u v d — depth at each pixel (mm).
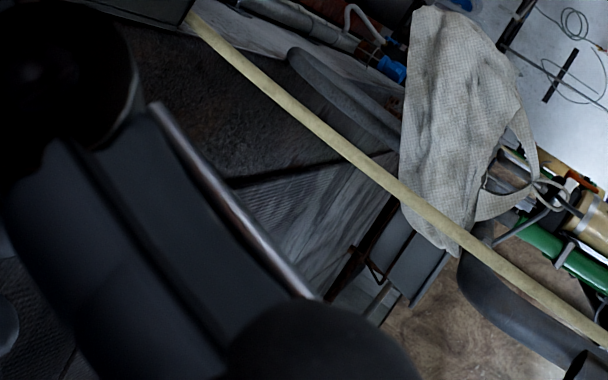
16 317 93
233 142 1086
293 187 1561
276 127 1246
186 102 846
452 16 915
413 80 907
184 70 792
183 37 769
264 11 1648
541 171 3605
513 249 2040
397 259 1736
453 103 876
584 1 5374
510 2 4645
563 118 5342
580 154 5295
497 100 871
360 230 3451
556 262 1026
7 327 90
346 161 2003
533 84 5406
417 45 915
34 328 749
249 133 1131
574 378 663
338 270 3677
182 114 855
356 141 2031
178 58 762
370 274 5543
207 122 943
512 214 1052
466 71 888
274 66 1071
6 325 90
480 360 2032
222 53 753
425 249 1735
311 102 1358
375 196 3148
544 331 725
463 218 876
